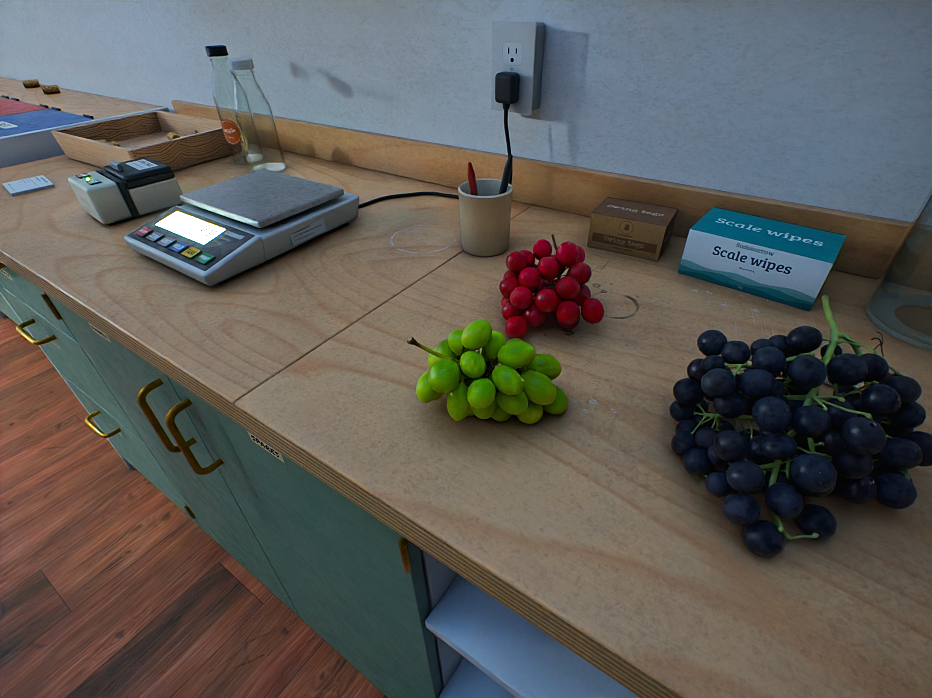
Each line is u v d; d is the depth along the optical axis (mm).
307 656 1069
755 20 536
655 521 328
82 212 820
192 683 1032
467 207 615
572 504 340
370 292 583
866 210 568
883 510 331
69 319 787
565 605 285
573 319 471
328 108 983
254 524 792
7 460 1542
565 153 744
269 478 582
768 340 358
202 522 1162
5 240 732
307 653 1074
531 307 493
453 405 369
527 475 361
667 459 370
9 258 690
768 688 249
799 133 566
